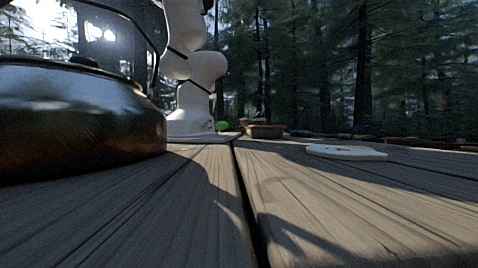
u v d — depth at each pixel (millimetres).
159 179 96
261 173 106
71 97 104
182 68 440
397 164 127
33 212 60
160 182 91
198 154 181
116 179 97
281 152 190
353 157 141
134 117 134
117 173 109
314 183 87
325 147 185
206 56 417
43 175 92
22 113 87
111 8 175
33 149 89
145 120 146
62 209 62
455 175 102
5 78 95
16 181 87
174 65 436
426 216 55
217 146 253
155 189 81
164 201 67
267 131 393
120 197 72
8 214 58
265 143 291
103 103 116
